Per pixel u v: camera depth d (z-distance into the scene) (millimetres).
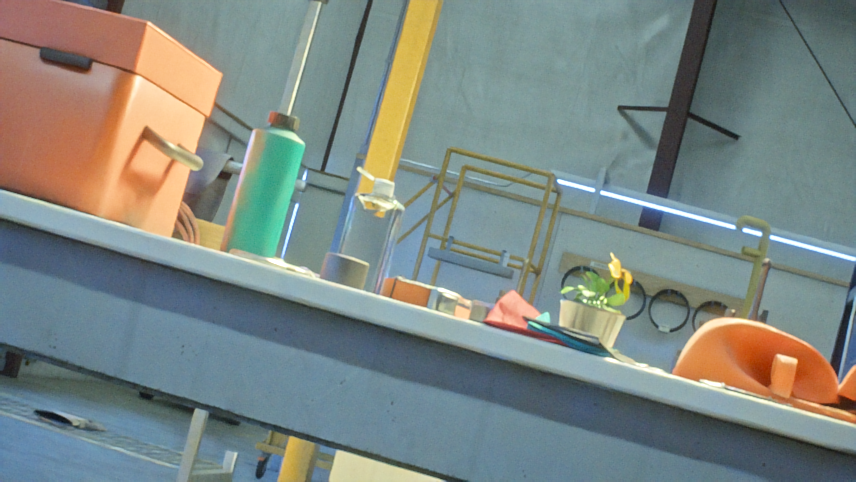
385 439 2110
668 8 19252
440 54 19560
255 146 2421
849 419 2142
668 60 19179
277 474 10360
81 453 8386
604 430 2075
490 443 2092
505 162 9721
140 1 12864
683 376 2211
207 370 2151
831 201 18761
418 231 10536
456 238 10499
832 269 18678
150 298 2171
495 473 2087
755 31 19080
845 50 18923
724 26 19146
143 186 2368
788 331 10162
